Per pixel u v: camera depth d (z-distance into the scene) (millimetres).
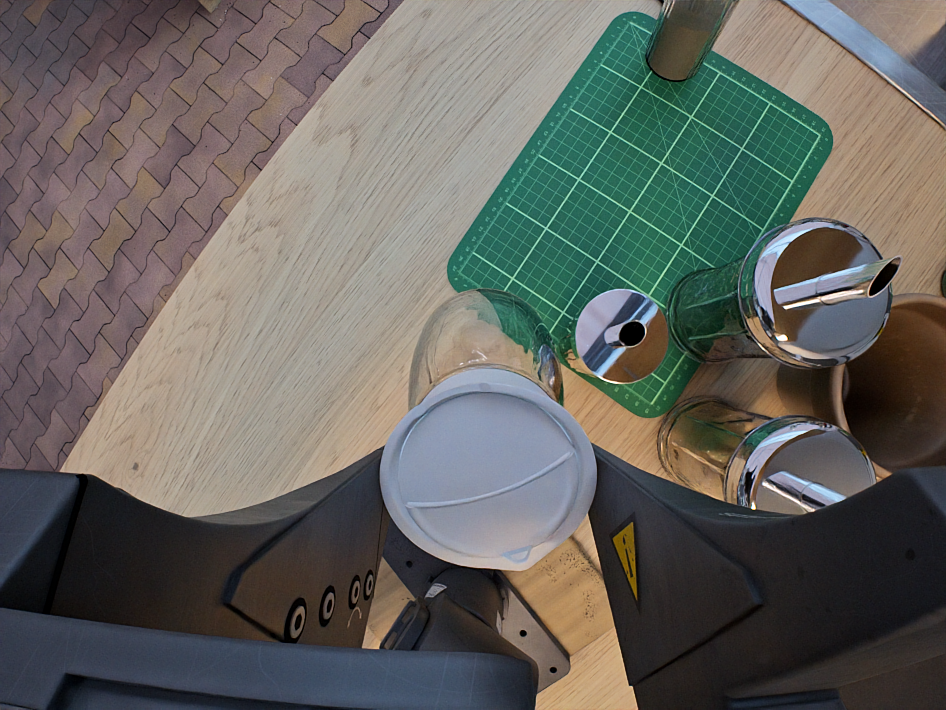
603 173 328
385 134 356
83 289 1463
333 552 87
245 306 371
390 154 355
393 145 355
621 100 327
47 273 1493
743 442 198
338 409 356
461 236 345
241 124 1378
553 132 334
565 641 315
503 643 213
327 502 84
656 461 320
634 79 325
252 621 57
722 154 315
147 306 1416
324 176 363
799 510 180
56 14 1535
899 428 245
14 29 1572
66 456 1462
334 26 1338
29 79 1544
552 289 332
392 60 357
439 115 350
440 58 351
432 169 349
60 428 1468
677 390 317
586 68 331
